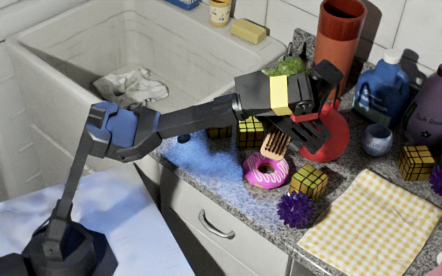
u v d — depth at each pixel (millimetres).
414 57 1470
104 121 960
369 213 1268
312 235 1217
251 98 907
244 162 1332
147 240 1312
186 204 1456
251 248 1349
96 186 1424
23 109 1951
